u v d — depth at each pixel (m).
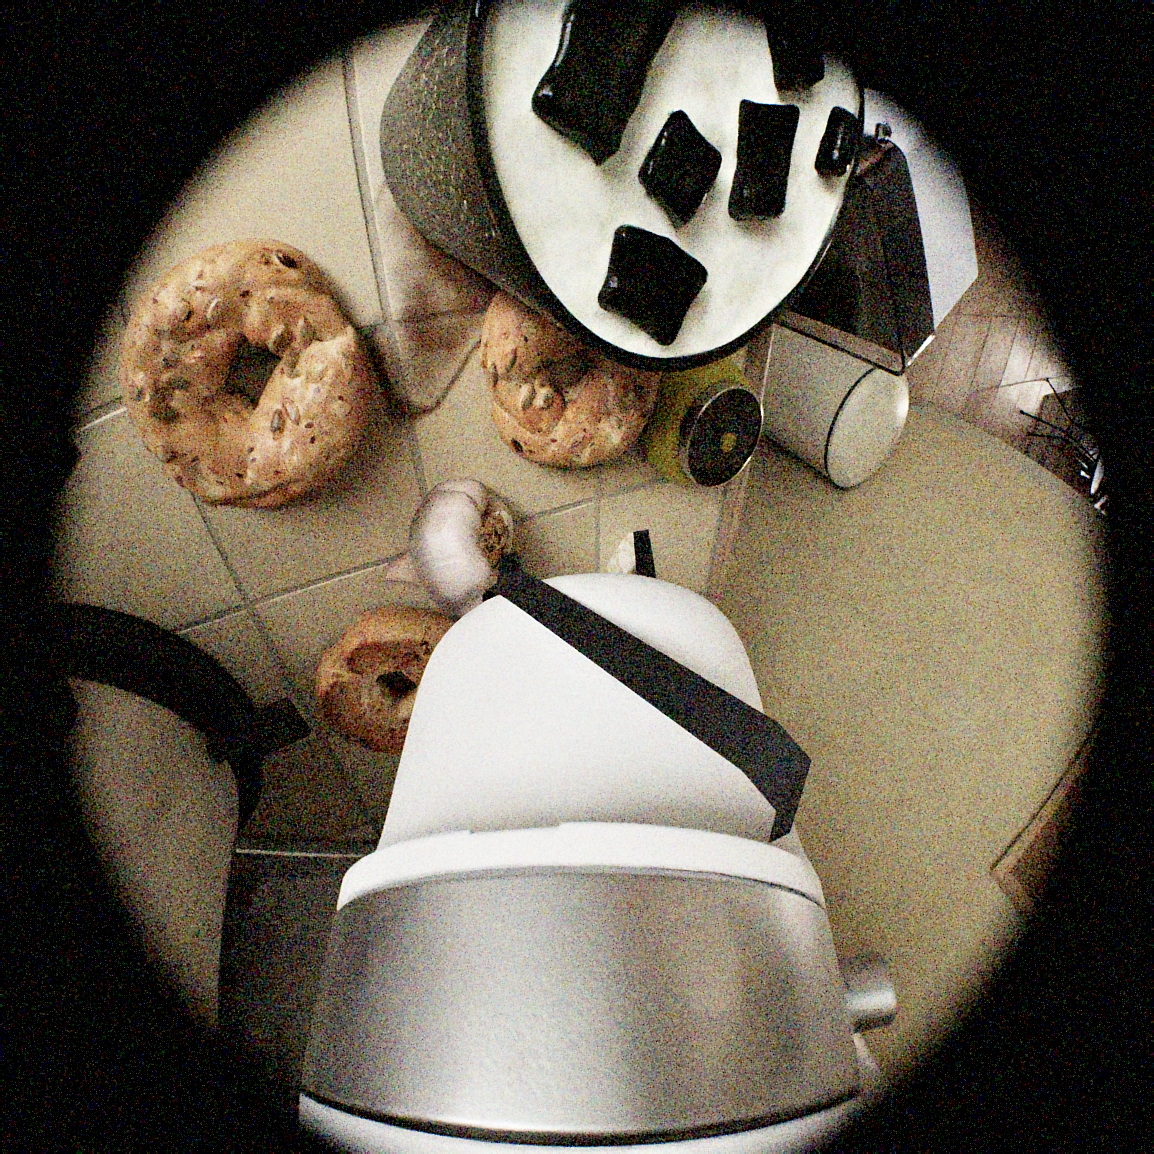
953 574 1.024
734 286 0.080
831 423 1.092
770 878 0.051
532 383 0.209
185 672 0.208
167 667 0.201
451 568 0.206
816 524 1.166
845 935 0.549
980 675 0.821
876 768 0.707
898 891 0.579
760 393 0.296
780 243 0.079
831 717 0.777
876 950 0.533
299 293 0.154
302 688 0.268
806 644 0.892
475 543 0.210
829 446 1.112
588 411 0.225
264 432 0.171
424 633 0.253
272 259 0.146
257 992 0.296
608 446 0.233
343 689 0.247
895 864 0.604
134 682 0.192
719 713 0.058
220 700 0.223
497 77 0.051
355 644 0.238
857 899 0.578
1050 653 0.846
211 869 0.192
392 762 0.333
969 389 1.996
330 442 0.179
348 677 0.247
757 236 0.077
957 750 0.717
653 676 0.066
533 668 0.078
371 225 0.169
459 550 0.205
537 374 0.209
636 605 0.086
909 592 0.985
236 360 0.173
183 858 0.175
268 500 0.184
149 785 0.174
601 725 0.070
